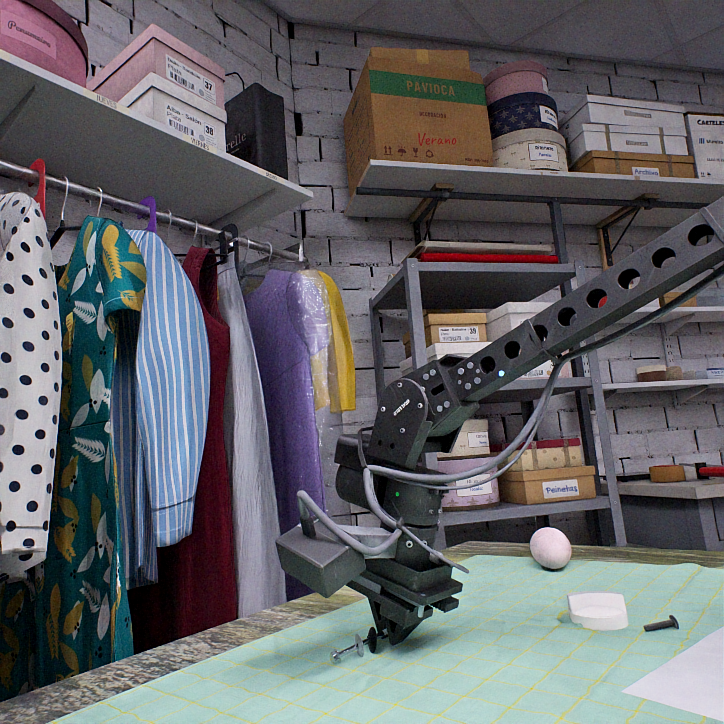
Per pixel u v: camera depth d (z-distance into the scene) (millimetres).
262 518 1144
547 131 2057
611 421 2352
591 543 2122
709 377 2286
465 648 546
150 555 977
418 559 543
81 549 954
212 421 1116
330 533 490
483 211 2265
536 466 1752
